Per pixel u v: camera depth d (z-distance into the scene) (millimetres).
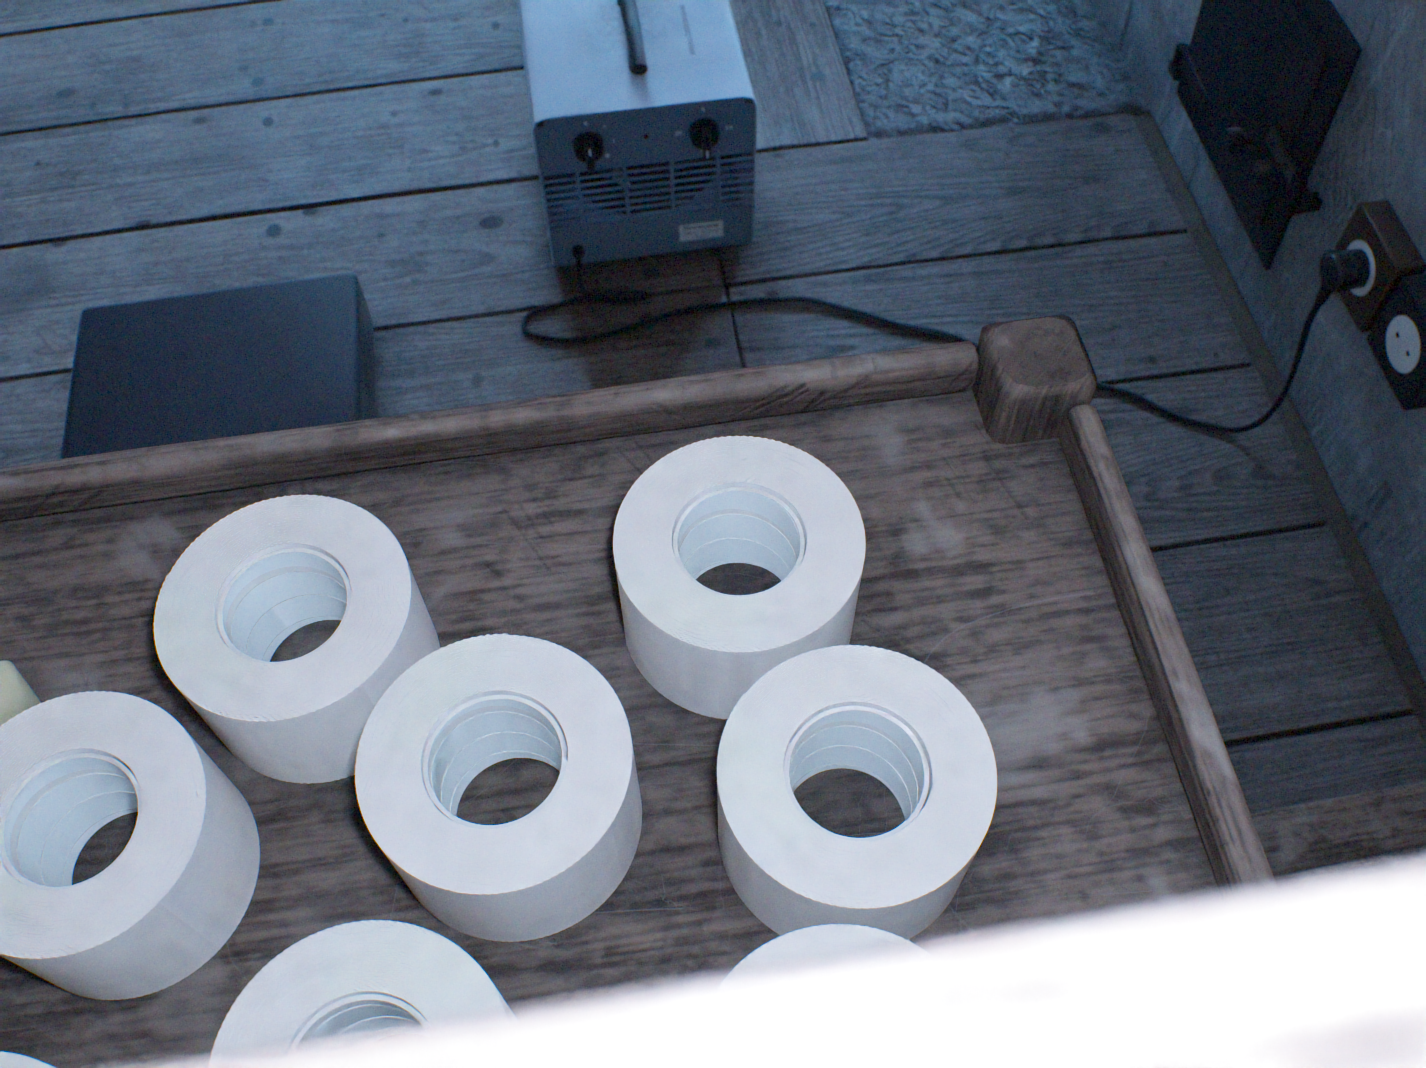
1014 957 56
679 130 1347
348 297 1360
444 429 465
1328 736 1194
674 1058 53
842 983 55
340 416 1279
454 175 1581
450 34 1723
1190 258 1505
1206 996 54
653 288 1484
